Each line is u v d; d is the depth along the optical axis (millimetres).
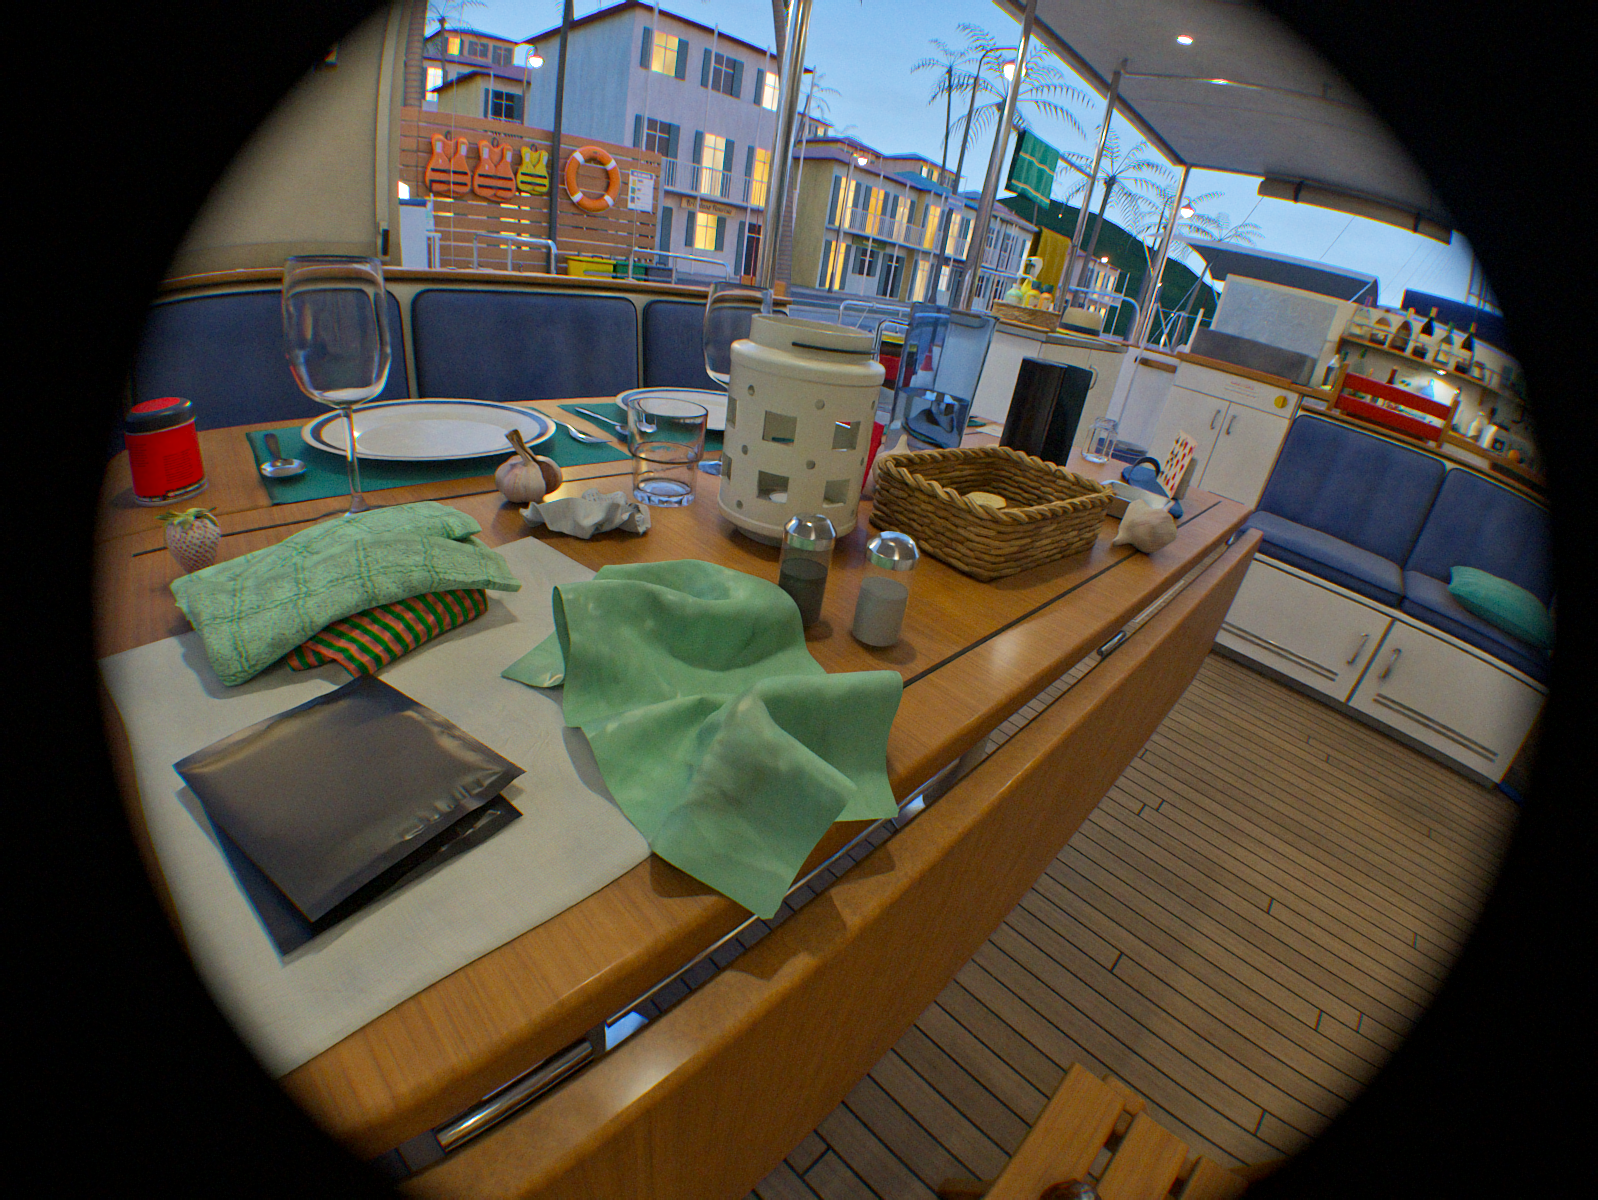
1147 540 704
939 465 710
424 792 252
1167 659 696
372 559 337
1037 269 2495
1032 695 454
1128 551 719
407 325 1176
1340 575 1862
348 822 229
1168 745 1667
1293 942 1125
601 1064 214
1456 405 1870
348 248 1057
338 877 209
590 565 482
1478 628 1614
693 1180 287
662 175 7091
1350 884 1277
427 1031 183
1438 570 1960
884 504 633
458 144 5375
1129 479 1010
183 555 349
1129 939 1103
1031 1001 975
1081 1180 382
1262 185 3385
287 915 198
